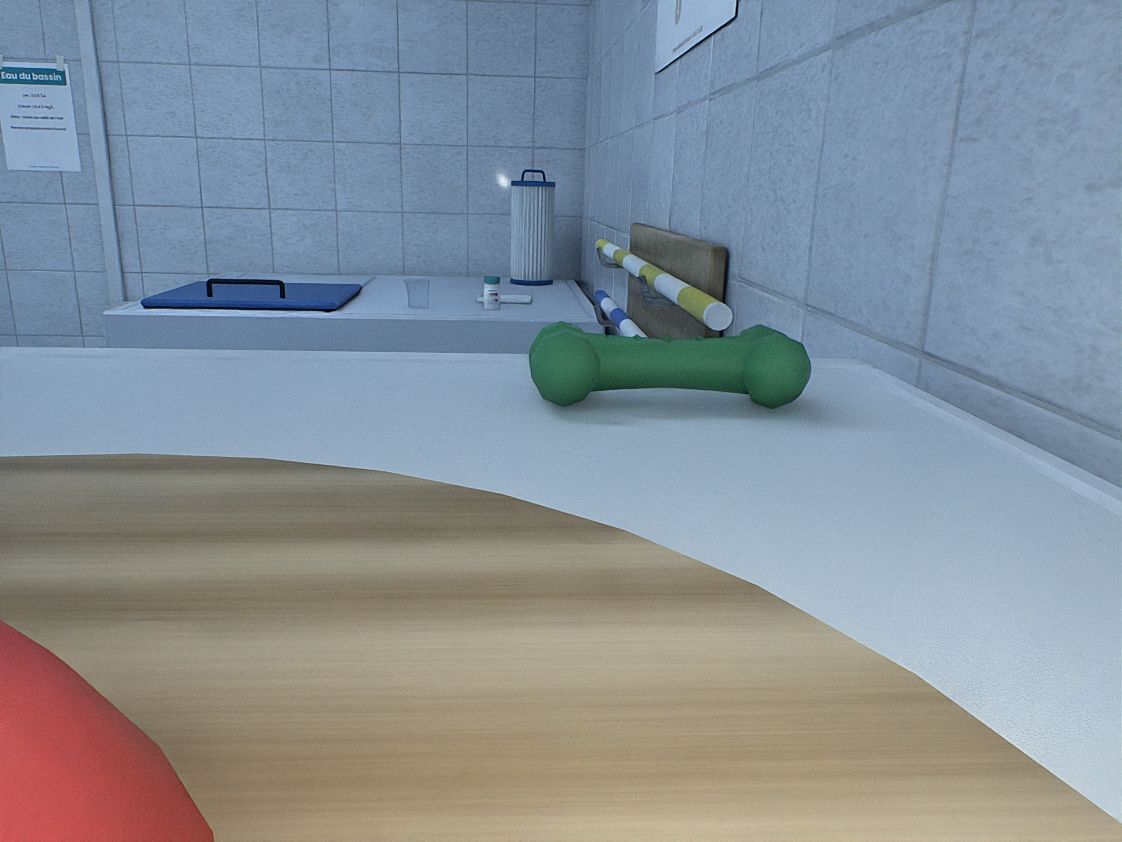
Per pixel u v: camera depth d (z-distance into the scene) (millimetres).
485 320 1812
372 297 2077
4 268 2540
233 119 2463
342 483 234
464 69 2464
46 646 150
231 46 2409
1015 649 192
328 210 2552
